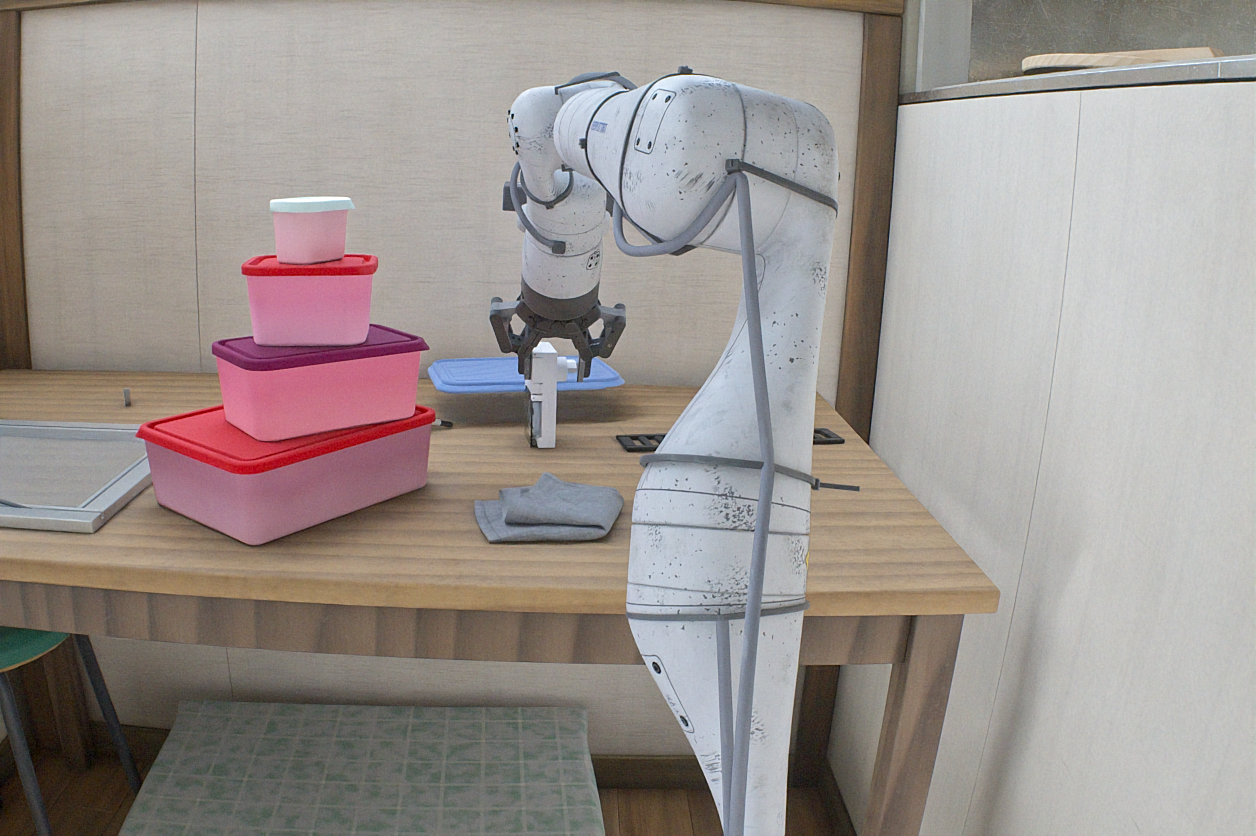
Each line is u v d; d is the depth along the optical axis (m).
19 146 1.269
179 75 1.262
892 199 1.338
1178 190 0.650
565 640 0.786
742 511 0.478
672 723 1.555
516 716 1.438
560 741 1.380
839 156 1.332
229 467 0.760
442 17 1.262
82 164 1.285
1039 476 0.881
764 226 0.518
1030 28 1.289
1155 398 0.686
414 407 0.907
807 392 0.503
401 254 1.344
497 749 1.352
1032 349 0.903
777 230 0.521
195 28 1.246
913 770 0.824
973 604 0.765
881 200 1.338
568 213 0.854
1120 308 0.739
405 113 1.294
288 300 0.825
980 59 1.300
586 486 0.916
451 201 1.328
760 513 0.454
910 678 0.798
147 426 0.844
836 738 1.523
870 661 0.804
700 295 1.376
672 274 1.367
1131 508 0.716
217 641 0.776
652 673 0.503
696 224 0.503
